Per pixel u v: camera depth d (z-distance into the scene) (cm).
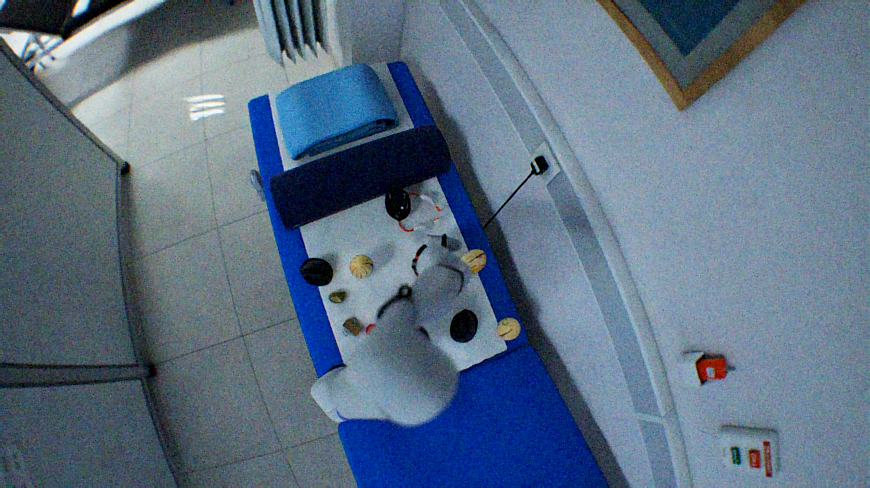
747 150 35.1
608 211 70.0
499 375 100.7
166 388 138.8
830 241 24.7
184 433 134.1
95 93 175.8
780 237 33.0
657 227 57.7
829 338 25.6
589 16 53.7
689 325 54.7
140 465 97.0
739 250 40.9
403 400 30.9
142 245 156.1
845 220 21.9
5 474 32.2
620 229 68.0
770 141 30.9
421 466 85.3
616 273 67.7
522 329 108.9
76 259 102.7
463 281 59.1
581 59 61.0
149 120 176.7
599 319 83.8
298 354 155.9
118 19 198.2
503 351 106.0
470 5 85.2
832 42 16.3
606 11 48.0
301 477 138.7
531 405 95.0
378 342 31.7
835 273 24.3
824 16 15.6
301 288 102.3
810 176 26.1
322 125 109.4
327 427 148.1
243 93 190.9
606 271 70.2
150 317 147.0
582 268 78.7
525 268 116.0
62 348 80.1
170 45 195.4
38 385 61.4
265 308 159.4
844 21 13.2
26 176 75.2
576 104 67.9
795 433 30.4
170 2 208.9
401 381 30.9
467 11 85.0
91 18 143.1
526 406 94.9
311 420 147.9
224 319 154.4
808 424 28.0
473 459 86.3
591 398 96.2
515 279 126.0
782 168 30.2
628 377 70.5
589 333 89.8
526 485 81.3
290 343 156.7
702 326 51.4
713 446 50.0
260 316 157.9
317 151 111.7
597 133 65.3
